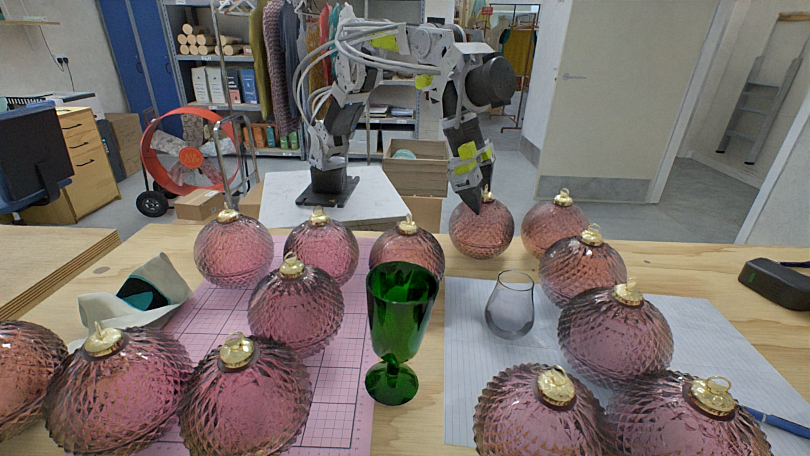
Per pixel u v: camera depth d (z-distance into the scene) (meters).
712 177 3.818
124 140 3.494
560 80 2.777
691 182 3.677
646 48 2.649
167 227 0.790
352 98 0.818
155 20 3.599
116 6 3.560
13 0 2.857
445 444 0.384
